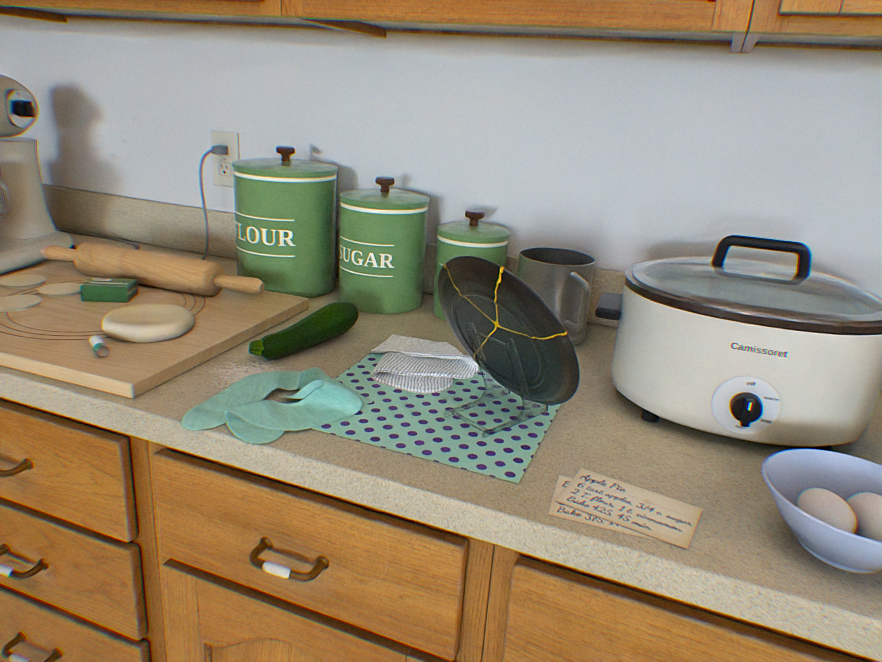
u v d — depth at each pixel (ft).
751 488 2.337
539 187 3.886
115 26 4.642
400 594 2.410
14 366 2.840
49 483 2.982
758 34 2.476
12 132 4.349
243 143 4.536
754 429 2.516
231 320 3.398
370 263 3.748
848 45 3.147
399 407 2.734
